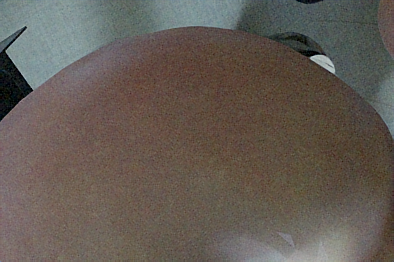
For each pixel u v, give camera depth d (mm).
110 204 101
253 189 102
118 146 104
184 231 100
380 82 501
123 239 99
